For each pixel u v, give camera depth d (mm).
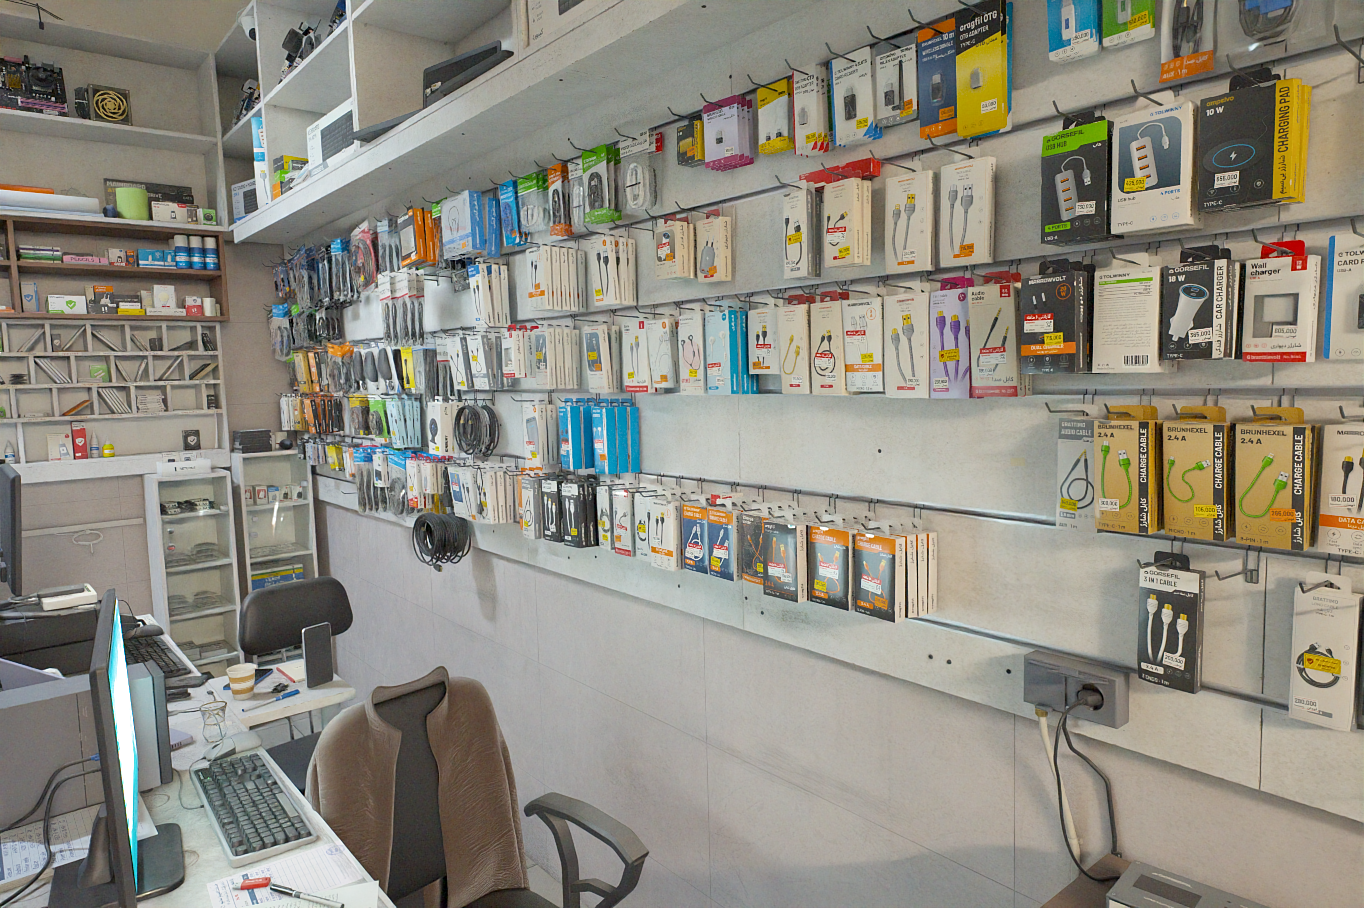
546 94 2079
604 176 2067
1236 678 1154
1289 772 1116
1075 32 1210
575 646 2506
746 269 1799
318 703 2245
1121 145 1143
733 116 1718
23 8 3601
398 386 3101
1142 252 1200
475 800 1887
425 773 1814
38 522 3715
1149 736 1247
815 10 1606
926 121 1417
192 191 4003
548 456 2413
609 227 2159
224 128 4063
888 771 1656
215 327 3966
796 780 1850
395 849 1756
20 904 1398
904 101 1444
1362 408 1012
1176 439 1130
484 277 2486
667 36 1739
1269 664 1123
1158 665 1200
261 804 1652
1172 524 1151
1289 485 1042
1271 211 1082
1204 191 1083
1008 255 1352
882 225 1529
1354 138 1014
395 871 1756
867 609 1471
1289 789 1118
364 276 3072
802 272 1580
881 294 1521
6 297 3609
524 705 2778
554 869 2710
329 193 2832
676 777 2180
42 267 3489
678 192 1946
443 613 3212
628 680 2310
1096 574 1286
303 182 3017
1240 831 1194
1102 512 1197
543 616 2636
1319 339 1054
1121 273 1147
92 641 2512
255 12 3279
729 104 1723
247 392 4202
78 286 3759
